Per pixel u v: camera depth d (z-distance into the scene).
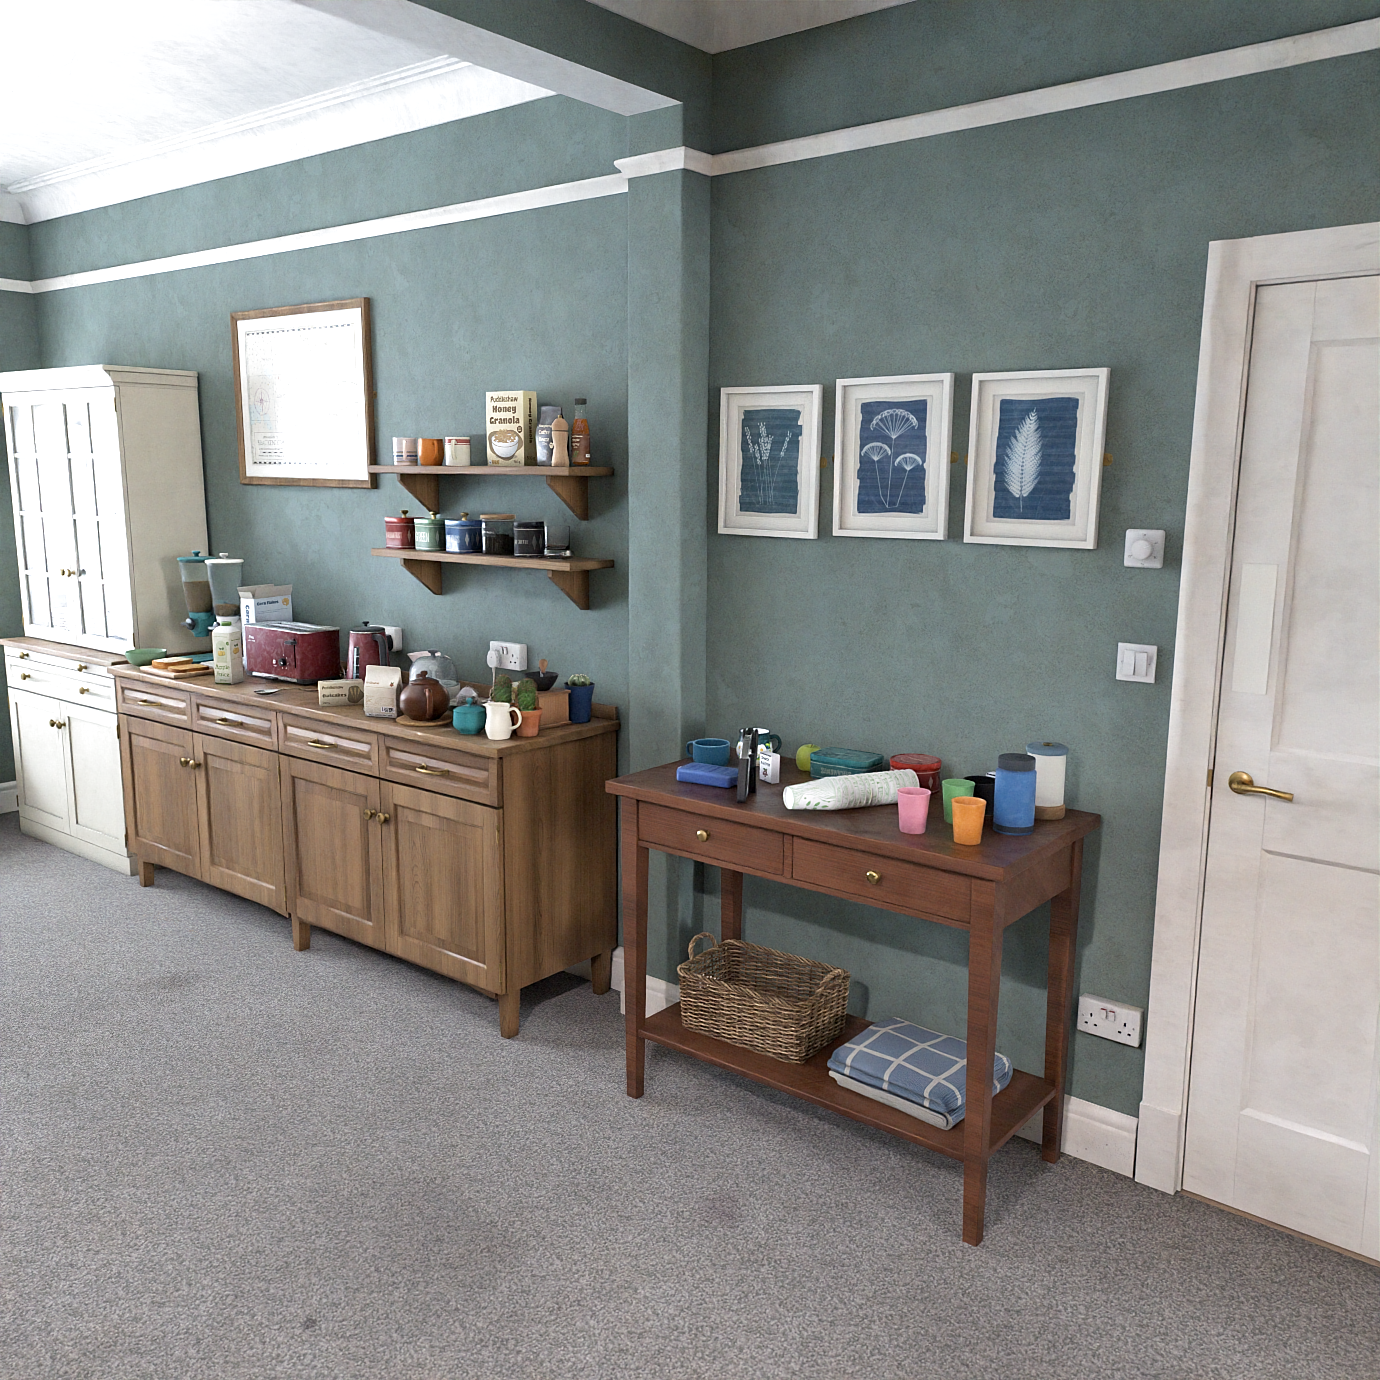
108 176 5.257
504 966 3.628
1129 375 2.769
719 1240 2.741
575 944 3.852
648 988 3.786
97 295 5.562
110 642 5.166
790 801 2.888
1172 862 2.832
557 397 3.879
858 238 3.146
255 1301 2.546
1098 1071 3.036
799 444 3.326
